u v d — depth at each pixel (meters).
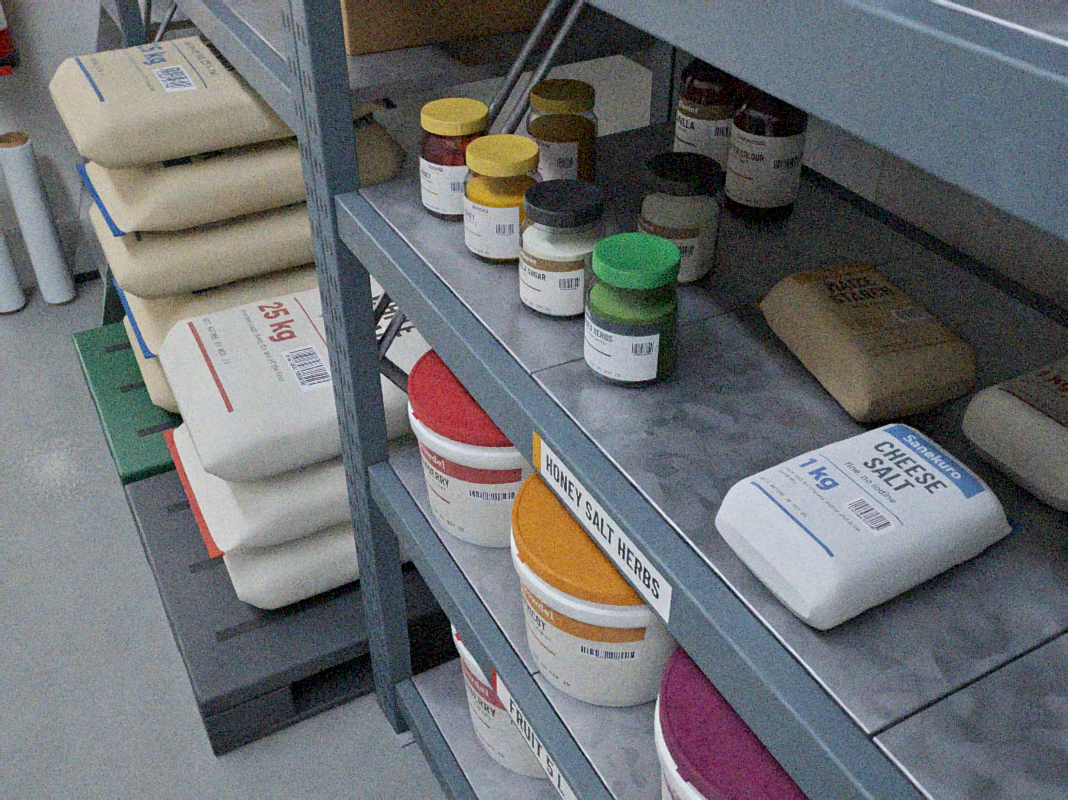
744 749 0.852
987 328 0.968
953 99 0.397
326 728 1.801
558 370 0.914
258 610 1.826
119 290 2.348
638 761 1.060
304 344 1.742
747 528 0.689
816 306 0.880
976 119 0.391
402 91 1.274
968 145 0.397
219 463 1.589
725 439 0.837
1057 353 0.935
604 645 1.042
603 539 0.800
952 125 0.401
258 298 2.174
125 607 2.023
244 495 1.701
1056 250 1.067
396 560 1.559
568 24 1.246
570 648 1.066
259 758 1.754
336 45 1.107
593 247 0.949
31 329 2.817
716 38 0.511
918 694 0.638
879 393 0.817
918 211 1.215
